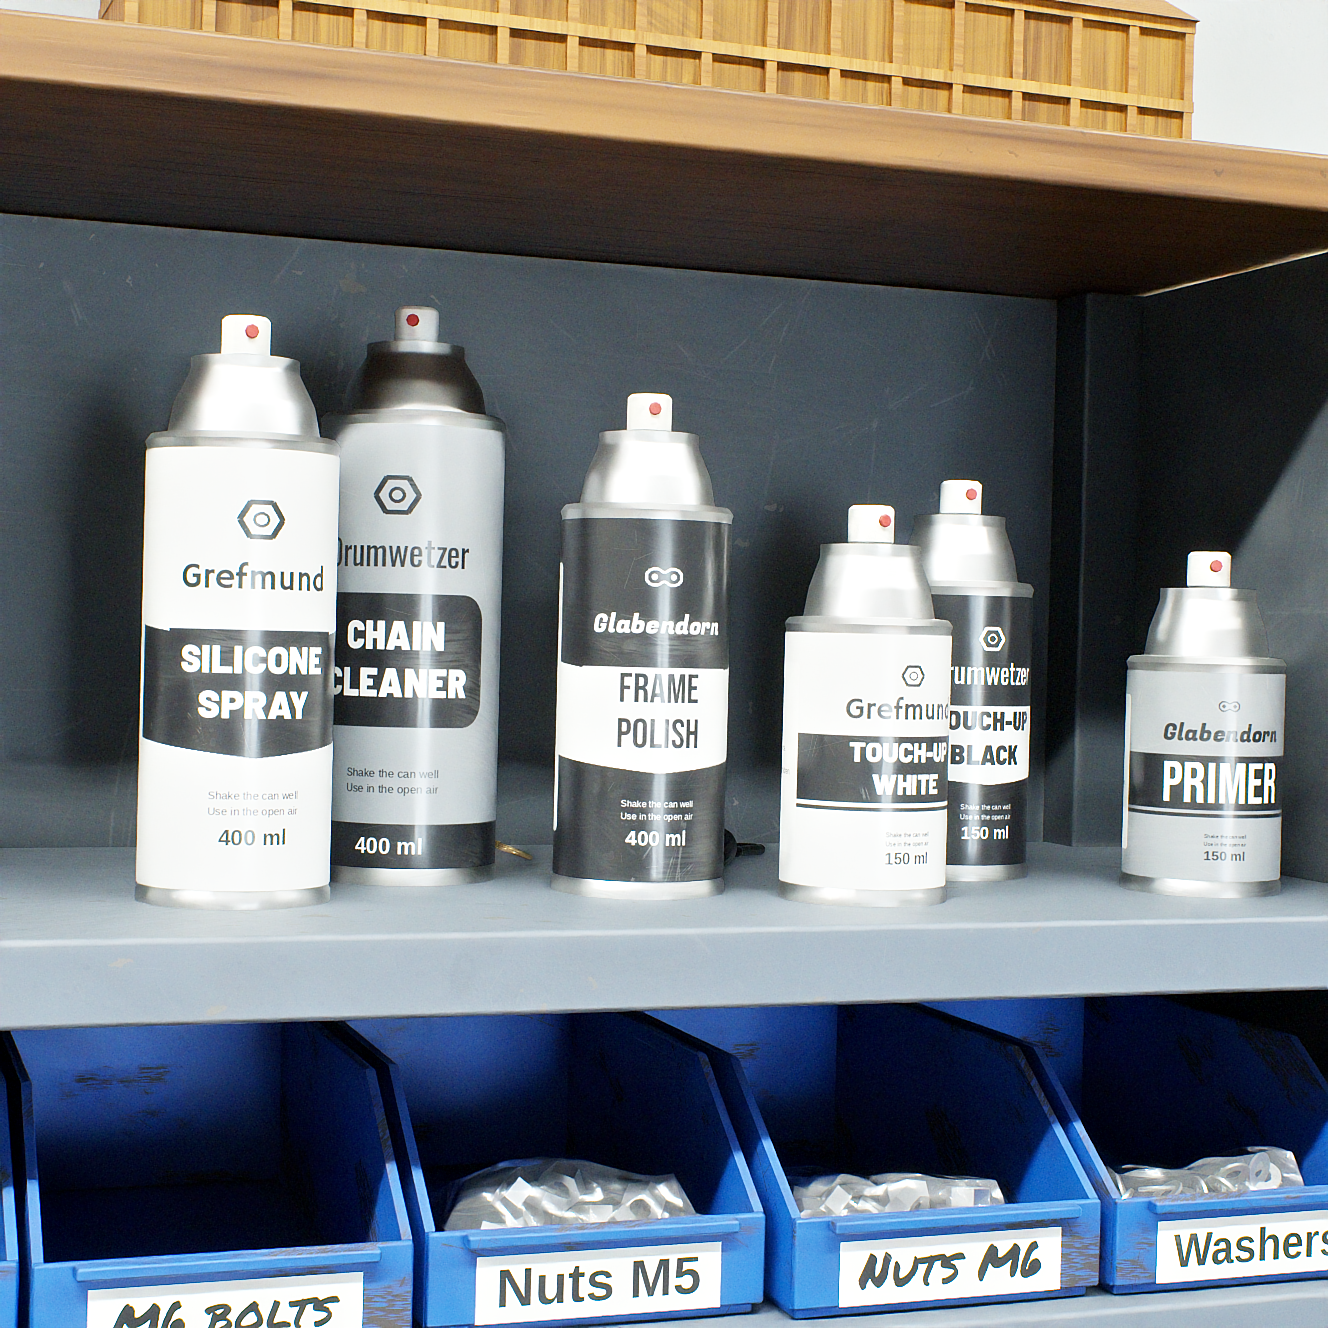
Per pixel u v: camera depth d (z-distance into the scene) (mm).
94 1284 634
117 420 873
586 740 751
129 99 670
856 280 972
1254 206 788
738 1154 726
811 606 759
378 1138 697
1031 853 947
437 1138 875
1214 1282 752
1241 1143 849
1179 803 799
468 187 790
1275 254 882
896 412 980
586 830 751
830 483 971
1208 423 941
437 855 771
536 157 737
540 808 931
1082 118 873
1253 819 799
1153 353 982
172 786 693
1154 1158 903
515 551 926
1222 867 796
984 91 858
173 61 664
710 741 757
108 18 776
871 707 741
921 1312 716
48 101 676
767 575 962
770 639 963
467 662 776
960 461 991
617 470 755
